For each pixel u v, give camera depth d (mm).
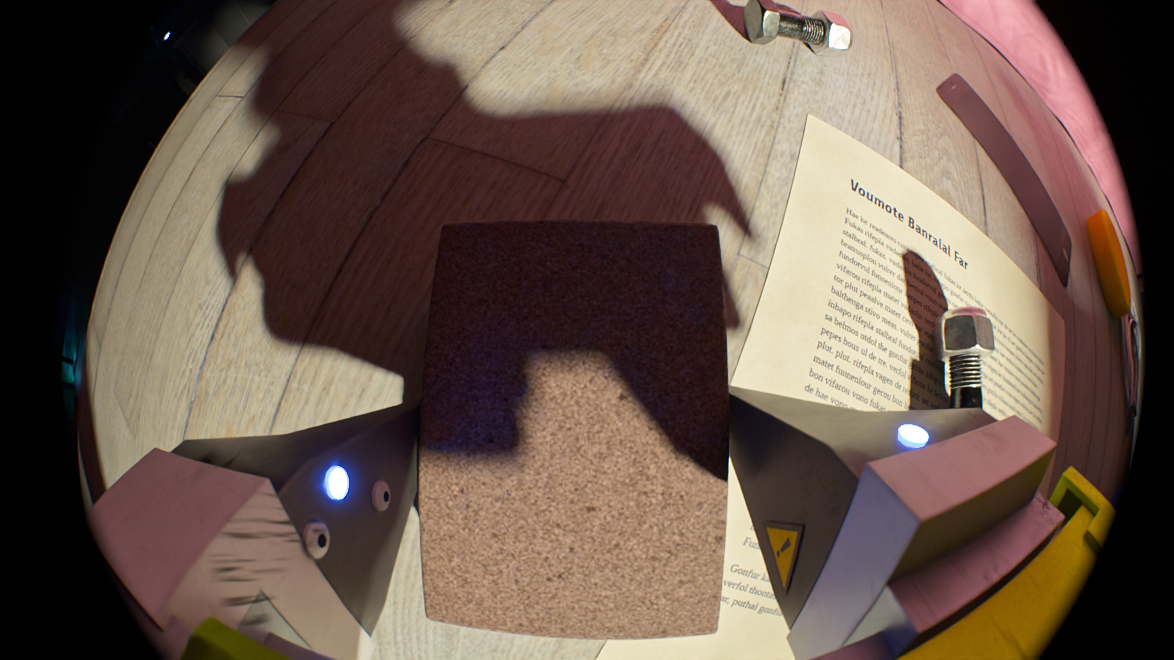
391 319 111
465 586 72
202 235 121
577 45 137
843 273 115
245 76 149
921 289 114
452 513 76
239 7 540
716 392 82
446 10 147
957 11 177
